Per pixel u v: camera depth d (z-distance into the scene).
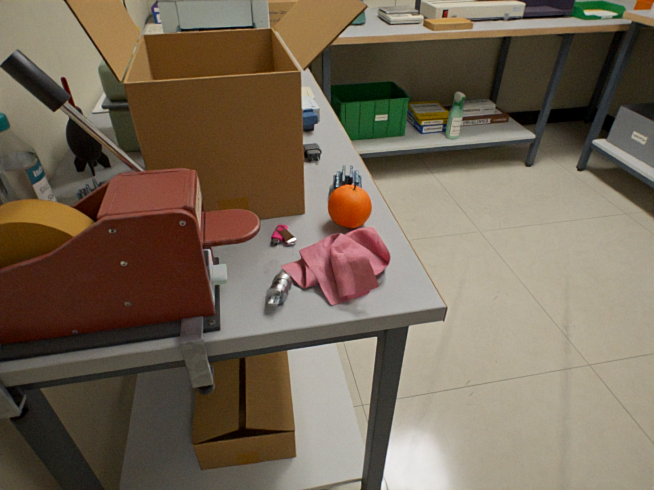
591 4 2.420
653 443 1.302
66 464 0.700
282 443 0.999
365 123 2.443
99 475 0.985
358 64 2.708
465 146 2.503
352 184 0.836
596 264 1.950
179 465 1.030
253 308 0.620
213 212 0.599
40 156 0.884
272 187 0.760
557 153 2.818
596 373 1.497
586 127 3.147
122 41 0.701
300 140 0.721
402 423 1.353
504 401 1.413
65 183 0.898
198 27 1.390
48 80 0.502
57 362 0.547
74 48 1.152
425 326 1.664
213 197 0.746
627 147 2.357
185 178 0.551
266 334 0.586
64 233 0.514
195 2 1.349
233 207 0.766
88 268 0.515
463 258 1.983
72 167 0.952
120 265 0.521
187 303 0.575
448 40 2.726
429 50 2.740
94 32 0.591
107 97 0.933
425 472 1.236
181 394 1.179
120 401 1.179
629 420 1.361
